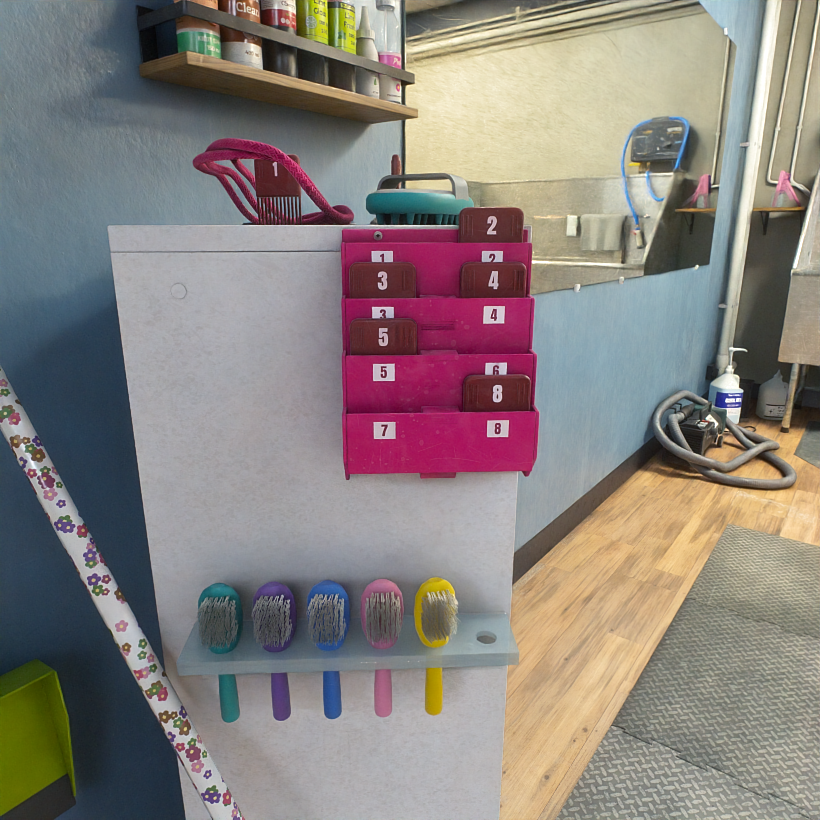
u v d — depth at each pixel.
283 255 0.485
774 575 1.916
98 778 0.863
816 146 3.509
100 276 0.749
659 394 2.898
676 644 1.595
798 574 1.921
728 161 3.221
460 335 0.472
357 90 0.945
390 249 0.468
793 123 3.550
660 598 1.814
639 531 2.221
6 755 0.714
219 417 0.519
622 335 2.331
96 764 0.857
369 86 0.941
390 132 1.118
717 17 2.632
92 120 0.711
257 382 0.512
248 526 0.548
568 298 1.873
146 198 0.778
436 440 0.460
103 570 0.536
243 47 0.756
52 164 0.686
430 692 0.553
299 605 0.572
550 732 1.327
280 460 0.532
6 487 0.705
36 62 0.656
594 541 2.150
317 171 0.996
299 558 0.559
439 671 0.548
